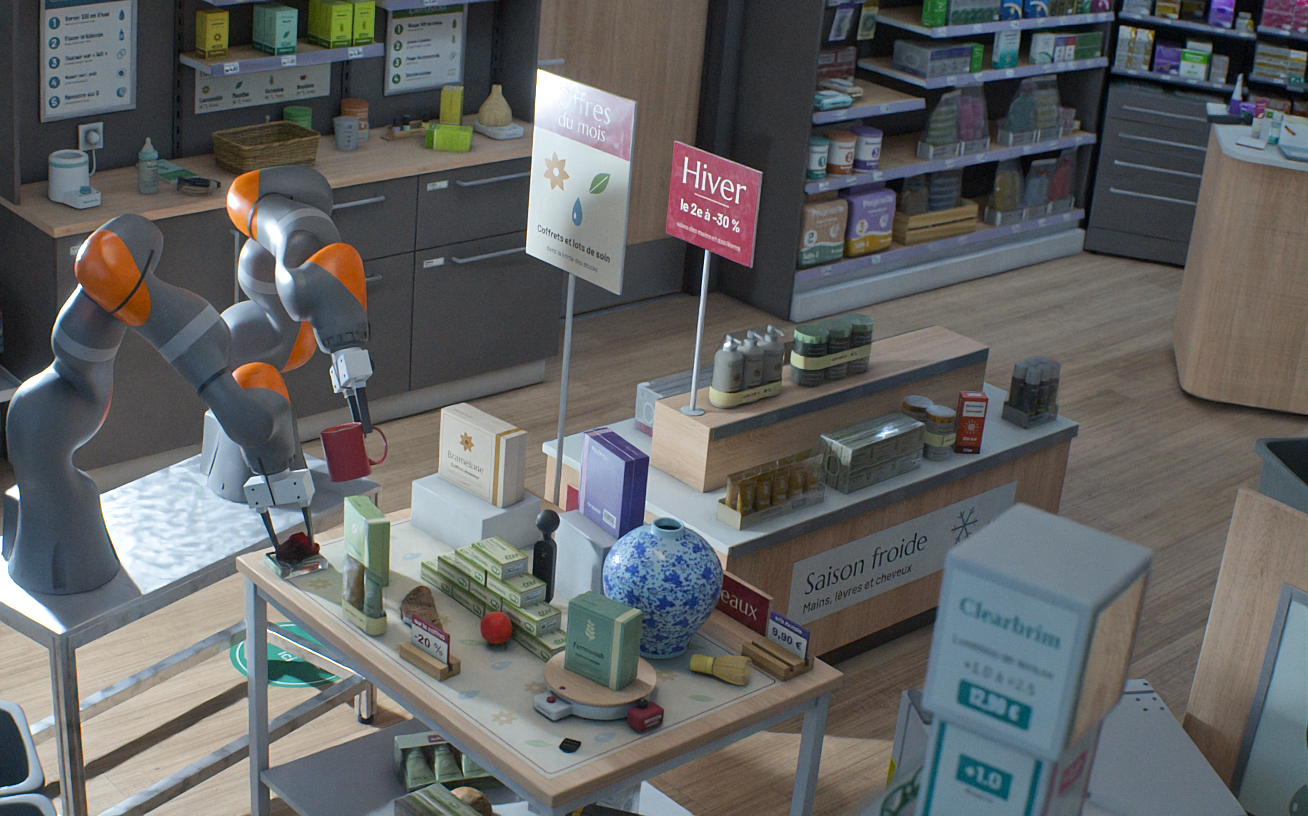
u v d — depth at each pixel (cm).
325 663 474.0
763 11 733.1
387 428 636.5
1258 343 698.2
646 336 732.3
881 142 807.2
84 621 379.8
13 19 518.5
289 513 431.8
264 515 378.0
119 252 354.8
